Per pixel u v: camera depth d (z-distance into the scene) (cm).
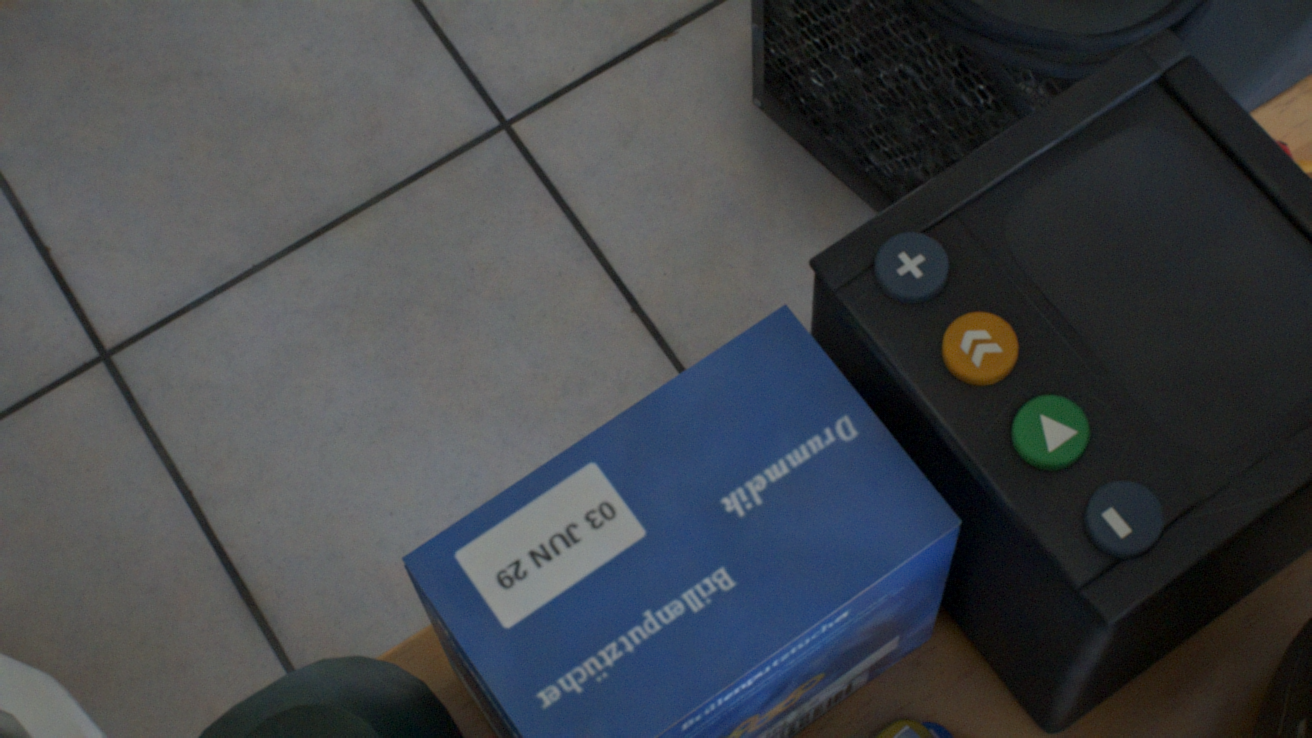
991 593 45.4
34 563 131.2
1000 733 48.8
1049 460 41.0
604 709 41.1
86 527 132.0
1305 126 54.8
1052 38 105.5
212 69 145.1
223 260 139.1
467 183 140.7
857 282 43.0
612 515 42.7
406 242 139.1
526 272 137.9
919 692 49.2
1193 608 44.9
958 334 42.1
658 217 139.1
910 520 42.4
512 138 142.1
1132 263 43.2
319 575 130.1
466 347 135.9
